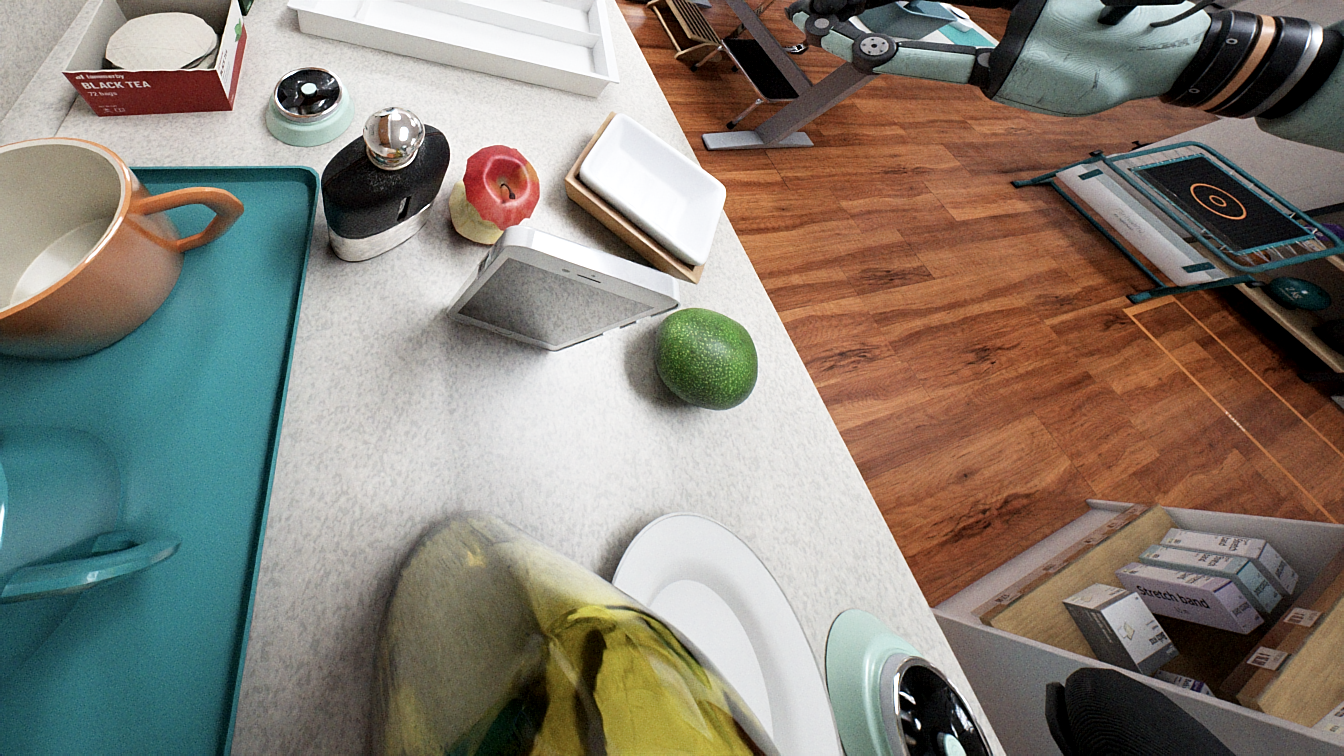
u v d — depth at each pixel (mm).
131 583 177
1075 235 1969
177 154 299
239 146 315
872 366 1266
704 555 223
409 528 211
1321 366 1823
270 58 374
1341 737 555
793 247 1481
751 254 1414
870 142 2019
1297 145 1932
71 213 237
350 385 241
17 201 209
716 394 246
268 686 172
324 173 220
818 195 1686
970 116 2455
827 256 1495
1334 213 1852
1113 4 229
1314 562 891
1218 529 991
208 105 320
